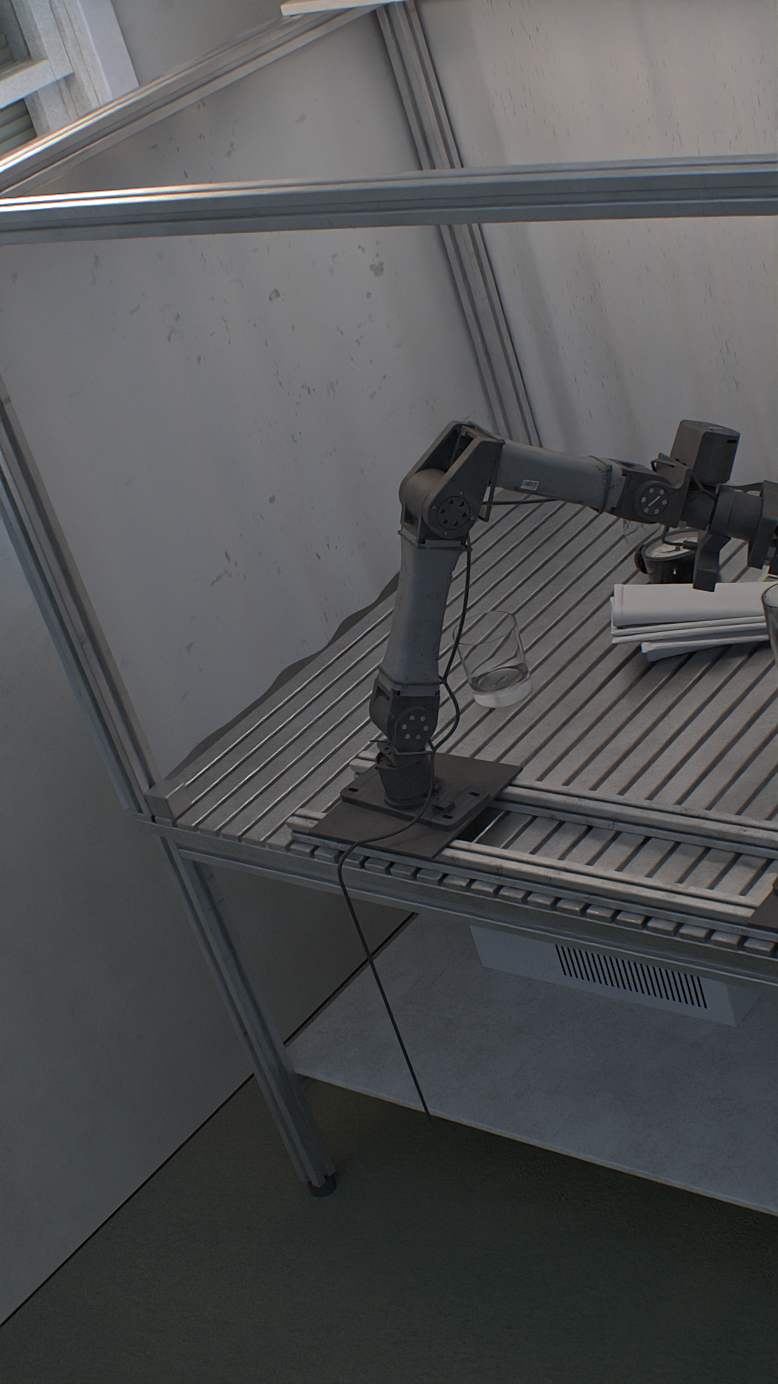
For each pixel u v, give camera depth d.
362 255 2.923
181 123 2.641
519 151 2.929
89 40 2.768
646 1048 2.738
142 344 2.621
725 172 1.601
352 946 3.453
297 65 2.779
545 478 2.326
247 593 2.831
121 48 2.809
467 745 2.598
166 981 3.122
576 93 2.806
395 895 2.456
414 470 2.330
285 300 2.818
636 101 2.761
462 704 2.691
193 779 2.714
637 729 2.521
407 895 2.430
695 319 2.906
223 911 2.763
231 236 2.732
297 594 2.888
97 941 3.003
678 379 2.999
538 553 3.013
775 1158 2.490
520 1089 2.736
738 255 2.807
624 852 2.304
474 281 3.046
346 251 2.901
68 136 2.421
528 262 3.033
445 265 3.072
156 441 2.665
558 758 2.518
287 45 2.685
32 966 2.910
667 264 2.892
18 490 2.429
